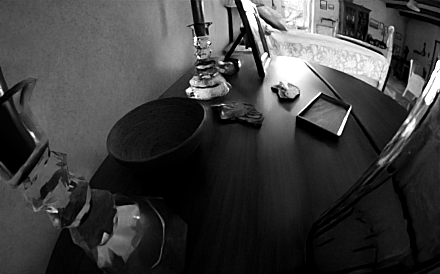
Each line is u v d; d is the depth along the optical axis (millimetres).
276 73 401
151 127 209
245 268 93
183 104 205
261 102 278
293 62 500
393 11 1888
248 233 116
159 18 340
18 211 61
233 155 186
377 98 281
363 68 1265
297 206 128
